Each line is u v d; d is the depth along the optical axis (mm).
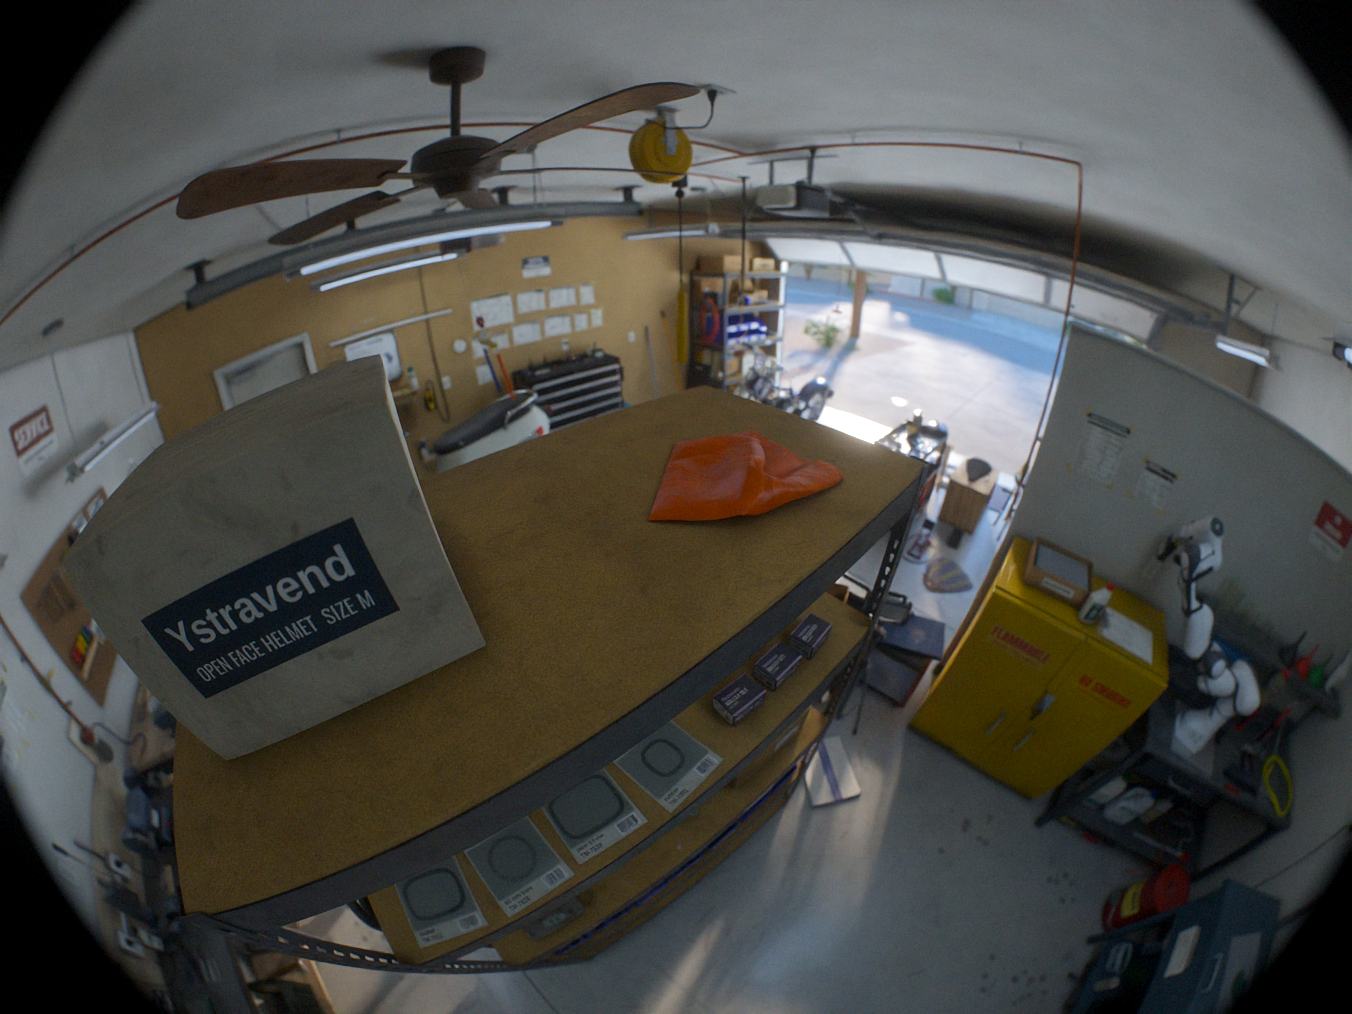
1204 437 820
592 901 733
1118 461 1168
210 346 1823
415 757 274
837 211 3875
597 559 513
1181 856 565
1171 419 929
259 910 102
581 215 2645
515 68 659
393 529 286
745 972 970
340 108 529
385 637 307
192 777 159
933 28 410
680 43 637
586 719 329
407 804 235
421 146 1038
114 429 740
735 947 1078
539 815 567
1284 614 508
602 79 822
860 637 909
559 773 312
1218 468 789
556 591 464
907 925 1047
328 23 212
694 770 658
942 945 910
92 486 709
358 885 184
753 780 1053
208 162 363
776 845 1497
